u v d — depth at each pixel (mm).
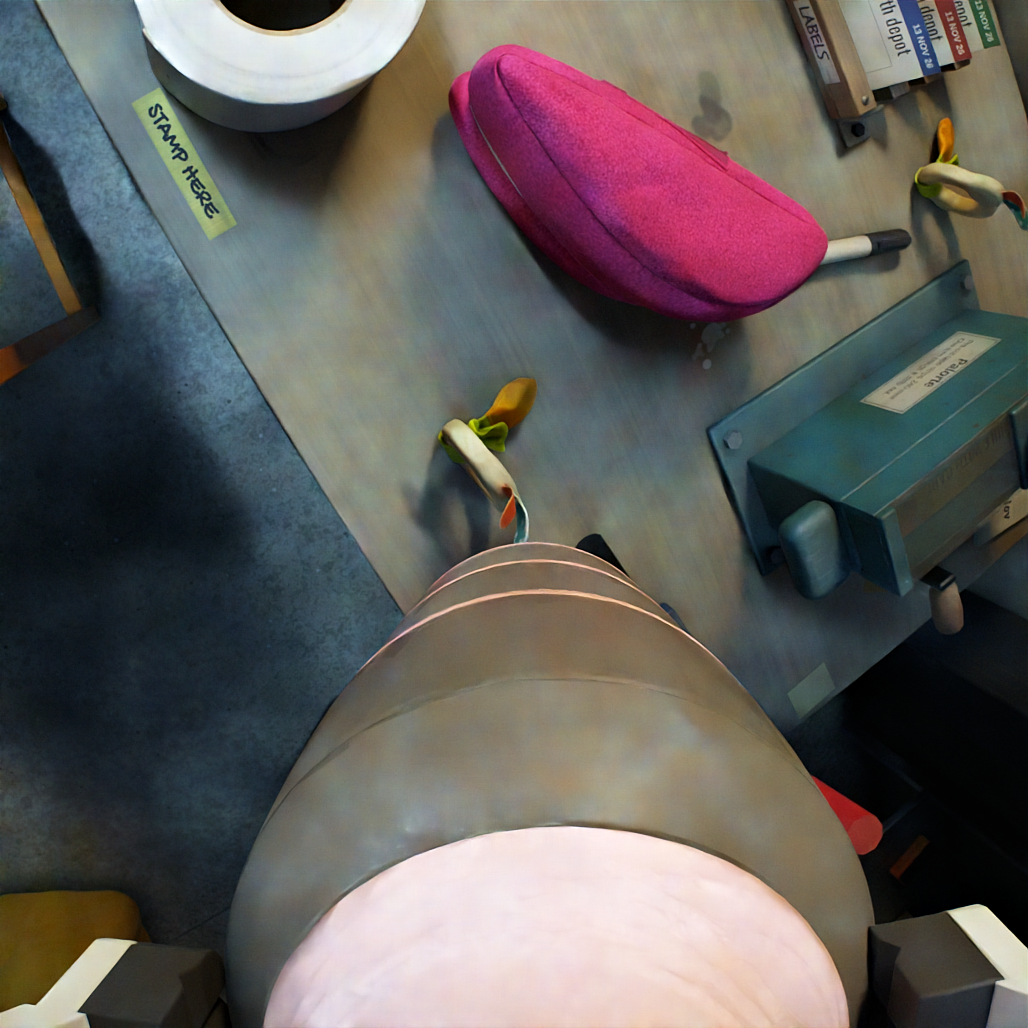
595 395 611
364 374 548
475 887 69
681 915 67
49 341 762
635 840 72
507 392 569
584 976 61
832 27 544
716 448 653
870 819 451
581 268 540
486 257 551
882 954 78
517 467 607
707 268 480
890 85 576
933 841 1779
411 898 70
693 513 673
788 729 793
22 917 1306
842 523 576
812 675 781
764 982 66
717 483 672
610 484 638
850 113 582
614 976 62
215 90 370
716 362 638
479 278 554
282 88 380
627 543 659
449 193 529
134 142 451
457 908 68
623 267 471
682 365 628
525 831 72
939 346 668
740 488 672
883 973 78
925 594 808
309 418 544
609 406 617
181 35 354
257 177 484
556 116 412
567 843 71
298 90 383
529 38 512
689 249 469
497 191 513
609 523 648
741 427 654
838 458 605
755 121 586
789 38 574
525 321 575
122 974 77
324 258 515
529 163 437
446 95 507
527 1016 57
